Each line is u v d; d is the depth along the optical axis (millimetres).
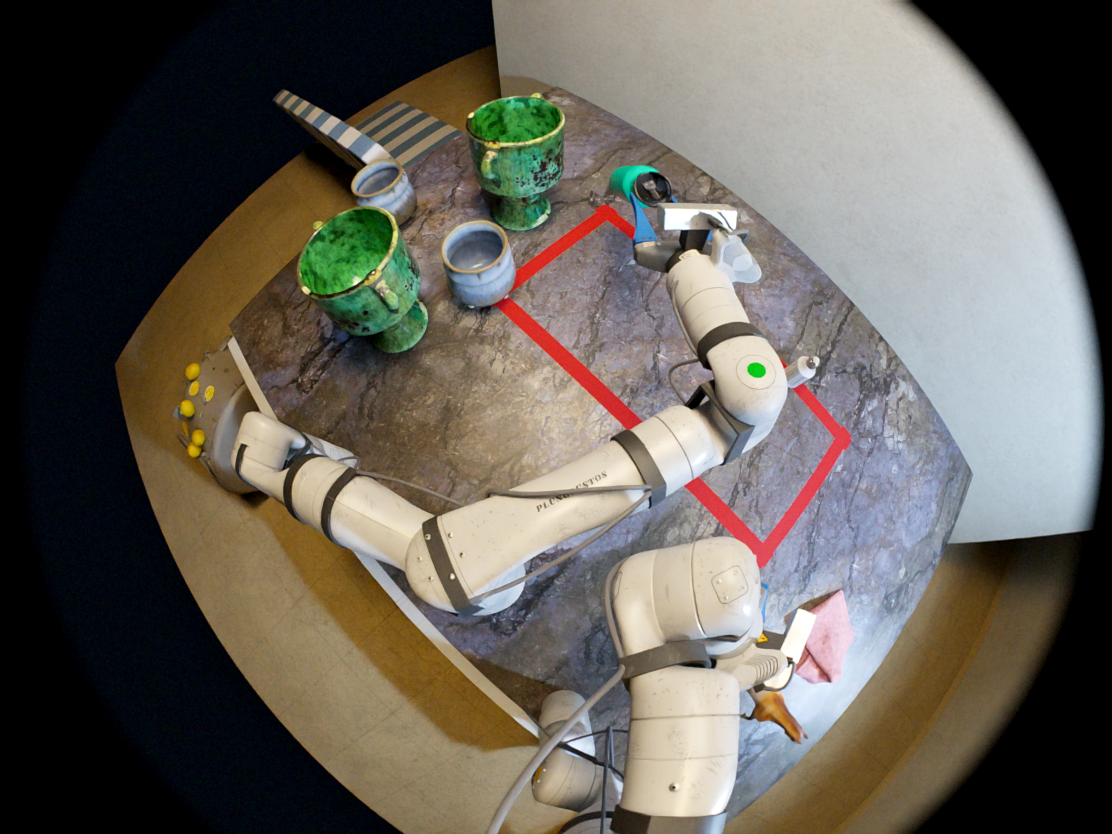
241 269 1779
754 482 824
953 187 480
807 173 826
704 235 431
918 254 701
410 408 857
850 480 823
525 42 1079
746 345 362
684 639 247
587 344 891
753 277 443
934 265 674
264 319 912
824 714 683
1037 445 572
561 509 341
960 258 585
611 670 734
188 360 1654
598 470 353
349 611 1403
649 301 918
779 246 970
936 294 722
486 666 735
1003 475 755
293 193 1902
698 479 826
